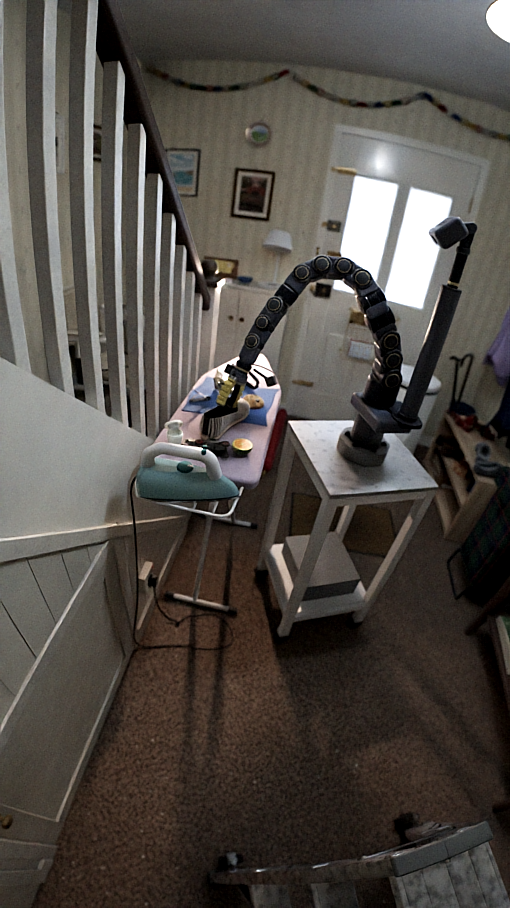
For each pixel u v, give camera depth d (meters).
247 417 1.285
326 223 2.182
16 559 0.602
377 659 1.532
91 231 0.614
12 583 0.609
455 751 1.216
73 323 1.890
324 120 1.824
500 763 1.167
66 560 0.800
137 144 0.665
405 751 1.221
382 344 0.959
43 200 0.474
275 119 1.868
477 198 1.896
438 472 2.515
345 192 2.065
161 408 1.329
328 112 1.790
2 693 0.601
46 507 0.691
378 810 1.053
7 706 0.619
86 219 0.588
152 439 1.275
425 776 1.144
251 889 0.685
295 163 2.012
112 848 0.896
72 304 1.847
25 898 0.680
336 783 1.128
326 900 0.535
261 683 1.413
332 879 0.523
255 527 2.061
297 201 2.153
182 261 1.117
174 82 1.773
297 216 2.210
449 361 2.564
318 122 1.837
